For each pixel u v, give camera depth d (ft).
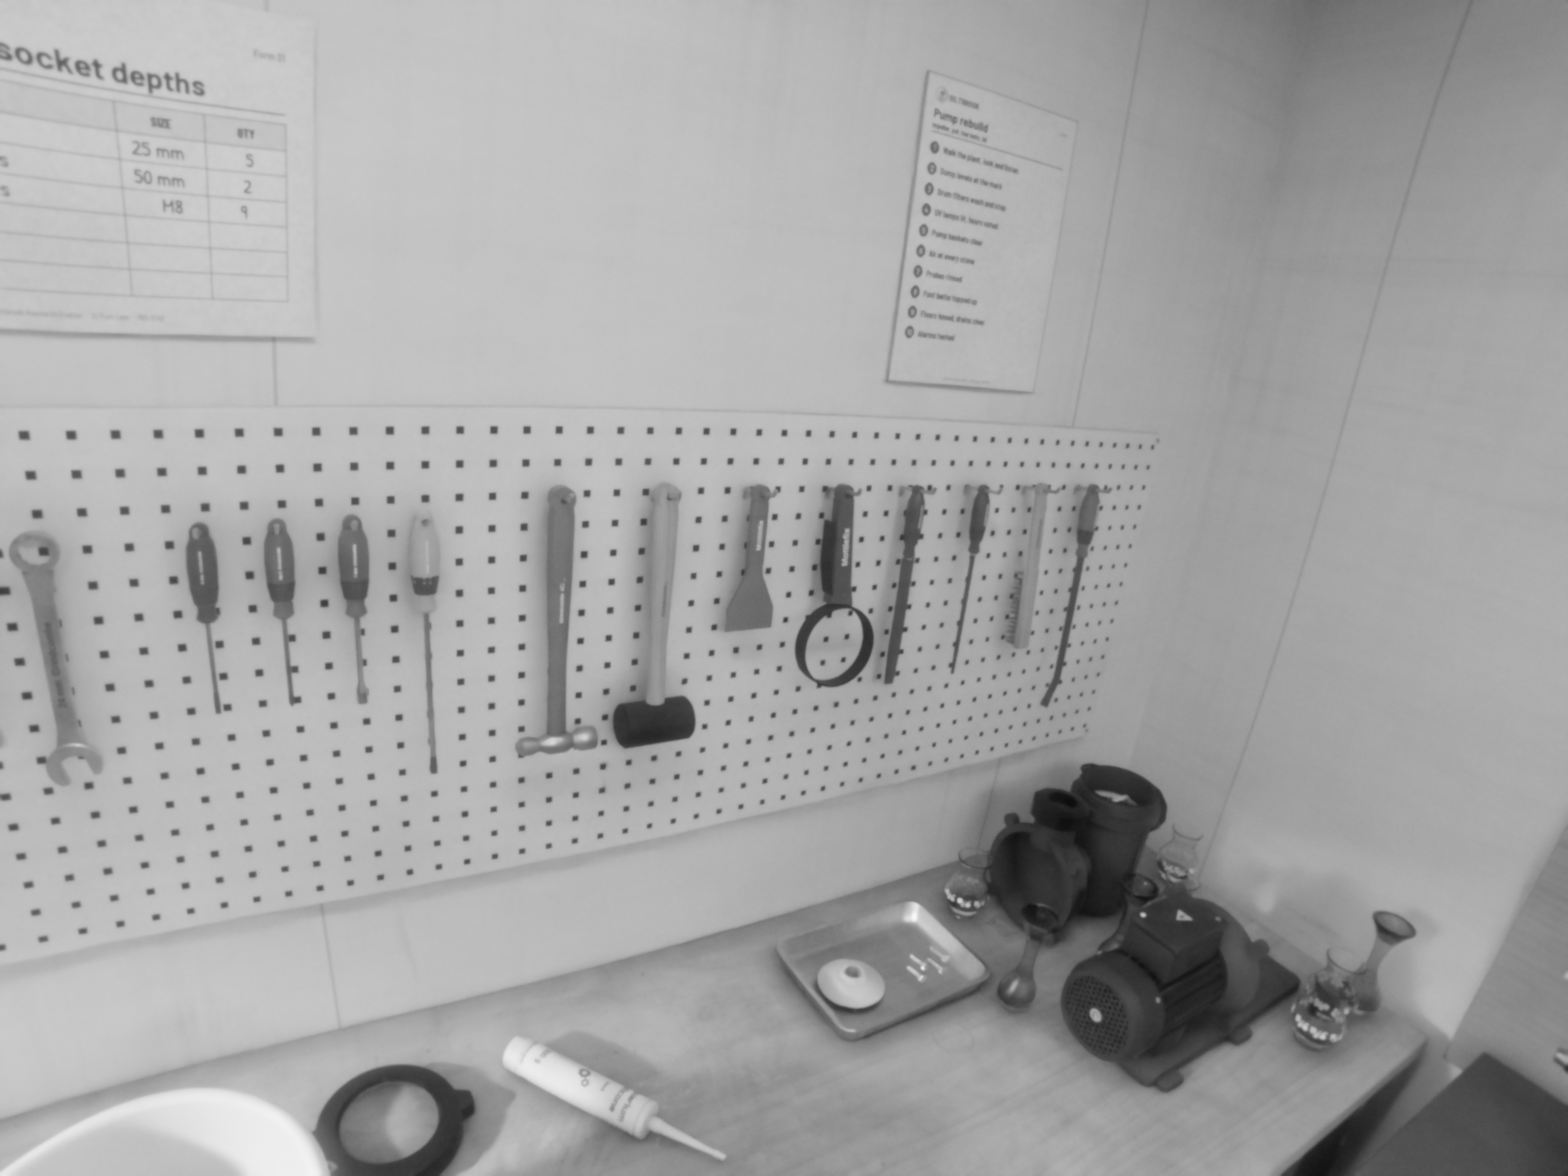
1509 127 3.872
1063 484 4.712
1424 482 4.332
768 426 3.672
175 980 3.250
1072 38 3.831
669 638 3.791
